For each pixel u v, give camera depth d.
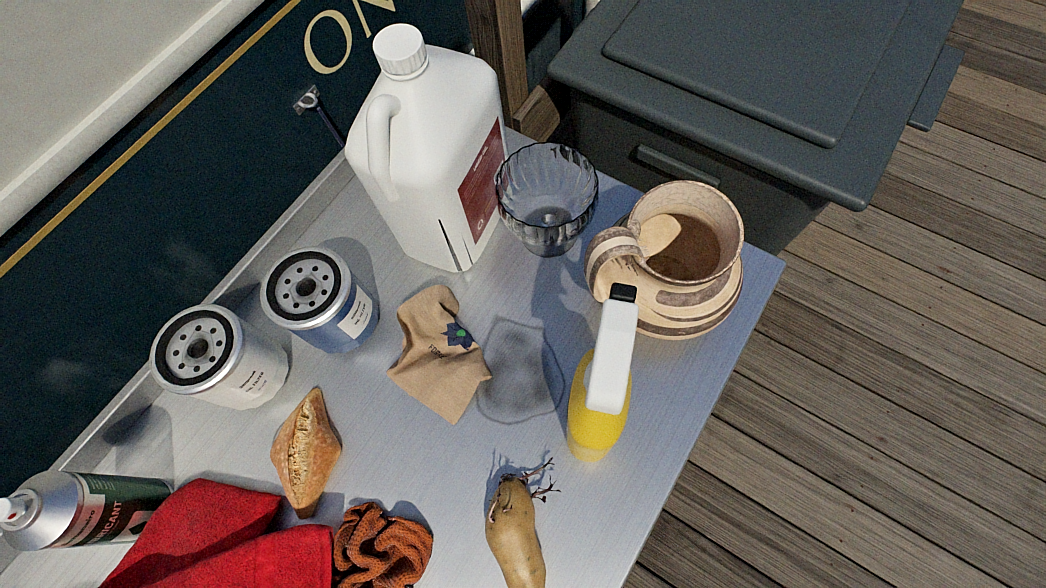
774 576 1.277
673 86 0.807
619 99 0.808
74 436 1.036
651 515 0.546
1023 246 1.575
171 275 1.046
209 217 1.056
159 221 0.967
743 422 1.422
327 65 1.123
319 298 0.541
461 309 0.649
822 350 1.486
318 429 0.569
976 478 1.335
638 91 0.807
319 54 1.092
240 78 0.966
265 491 0.577
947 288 1.537
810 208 0.812
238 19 0.894
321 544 0.509
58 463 0.563
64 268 0.863
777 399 1.441
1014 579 1.246
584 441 0.447
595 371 0.353
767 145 0.754
